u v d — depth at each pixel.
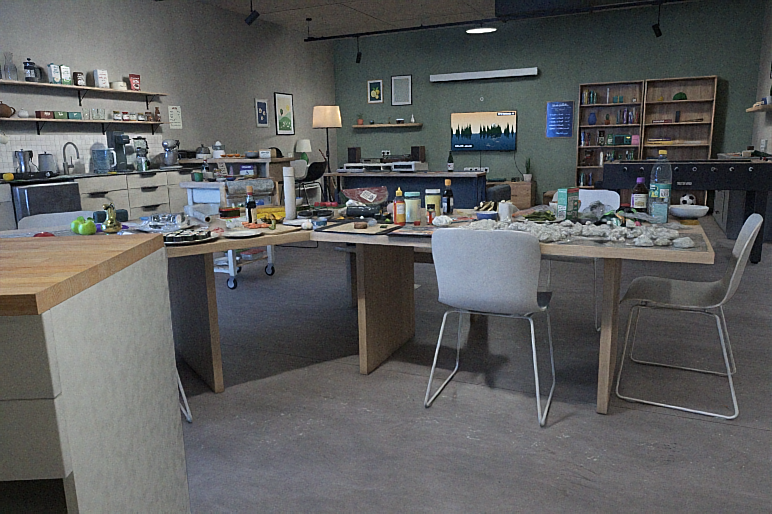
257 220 3.118
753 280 4.623
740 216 6.360
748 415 2.419
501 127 9.546
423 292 4.491
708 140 8.364
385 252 3.031
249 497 1.937
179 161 7.038
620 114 8.813
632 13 8.514
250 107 8.589
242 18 8.304
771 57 7.159
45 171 5.265
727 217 6.416
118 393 1.279
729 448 2.170
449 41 9.717
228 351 3.309
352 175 6.752
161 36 6.982
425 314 3.924
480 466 2.089
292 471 2.085
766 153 6.408
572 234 2.421
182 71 7.323
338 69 10.671
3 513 1.168
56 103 5.815
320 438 2.313
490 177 9.858
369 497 1.922
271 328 3.703
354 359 3.143
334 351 3.270
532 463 2.100
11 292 0.975
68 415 1.061
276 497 1.934
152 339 1.495
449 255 2.361
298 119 9.759
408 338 3.404
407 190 6.912
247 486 2.000
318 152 10.404
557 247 2.217
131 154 6.678
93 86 6.184
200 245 2.405
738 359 3.019
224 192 3.420
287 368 3.039
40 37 5.624
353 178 7.188
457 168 10.072
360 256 2.808
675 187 5.362
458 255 2.338
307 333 3.589
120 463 1.278
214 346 2.704
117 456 1.263
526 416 2.455
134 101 6.680
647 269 5.085
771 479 1.970
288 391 2.757
